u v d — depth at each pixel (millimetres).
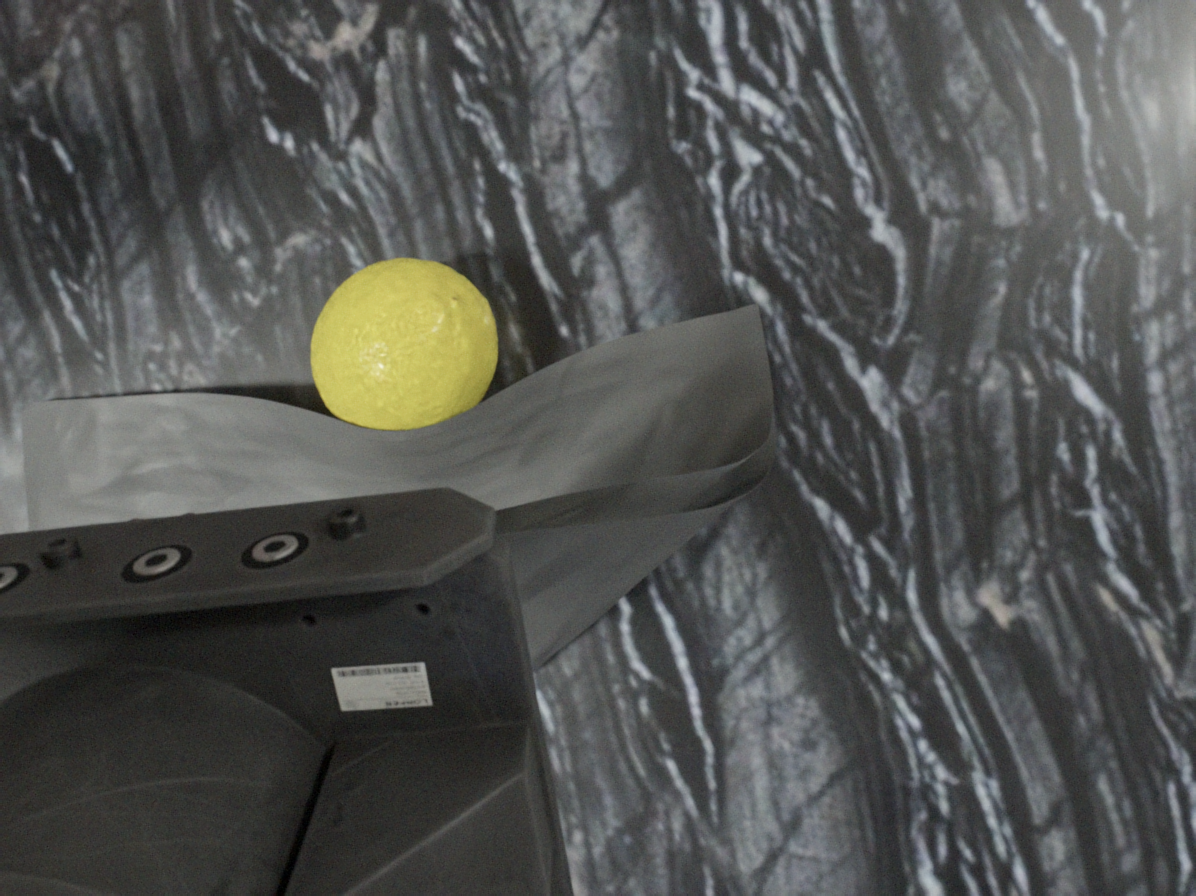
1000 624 332
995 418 330
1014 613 332
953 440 331
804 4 331
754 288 335
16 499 356
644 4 335
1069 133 326
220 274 348
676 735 341
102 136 350
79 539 122
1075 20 325
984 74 327
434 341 280
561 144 338
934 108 329
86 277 352
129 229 350
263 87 345
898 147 330
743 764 340
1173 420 326
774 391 335
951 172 329
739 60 333
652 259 337
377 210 344
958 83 328
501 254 341
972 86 328
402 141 342
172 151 348
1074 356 328
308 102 344
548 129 338
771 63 332
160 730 114
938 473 332
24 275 354
